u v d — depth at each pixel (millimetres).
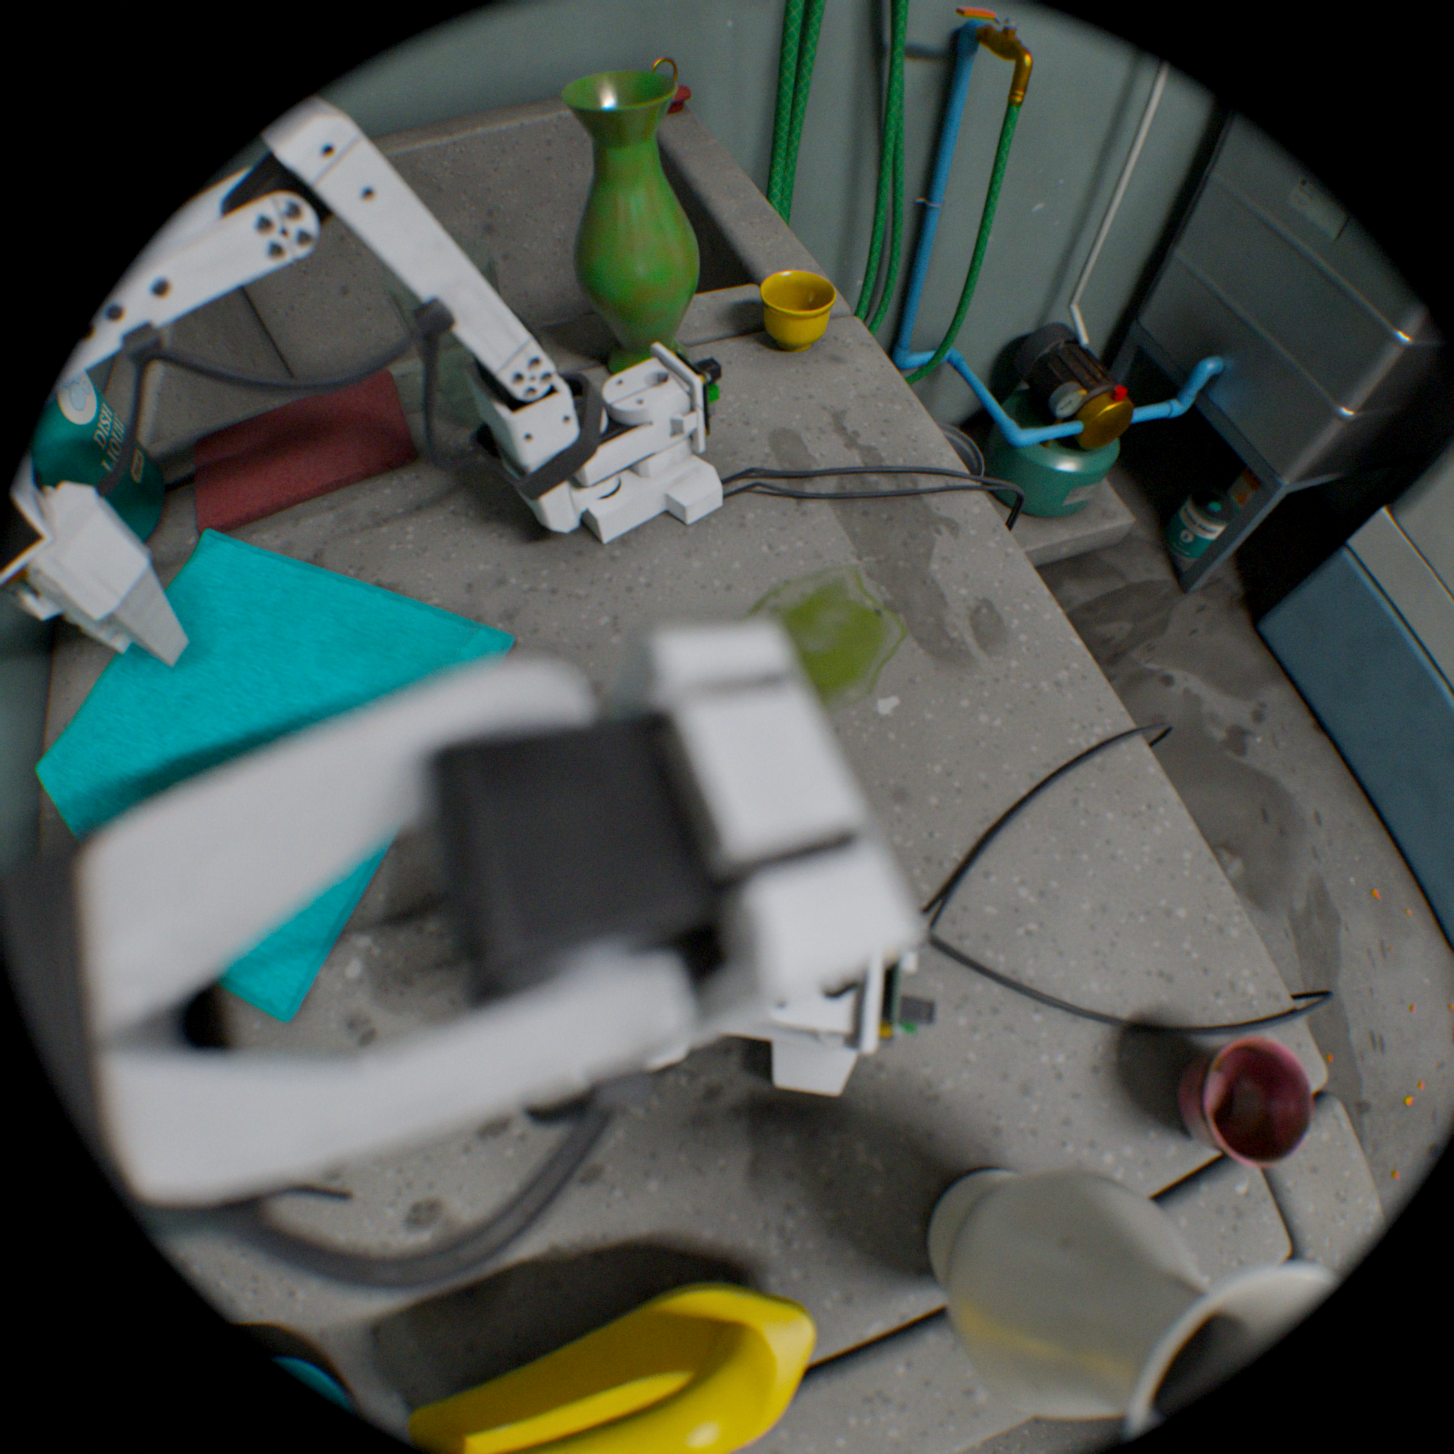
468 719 85
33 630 361
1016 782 358
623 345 450
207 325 588
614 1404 213
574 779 82
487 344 264
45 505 197
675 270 393
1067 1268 171
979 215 1028
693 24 667
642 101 339
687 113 668
